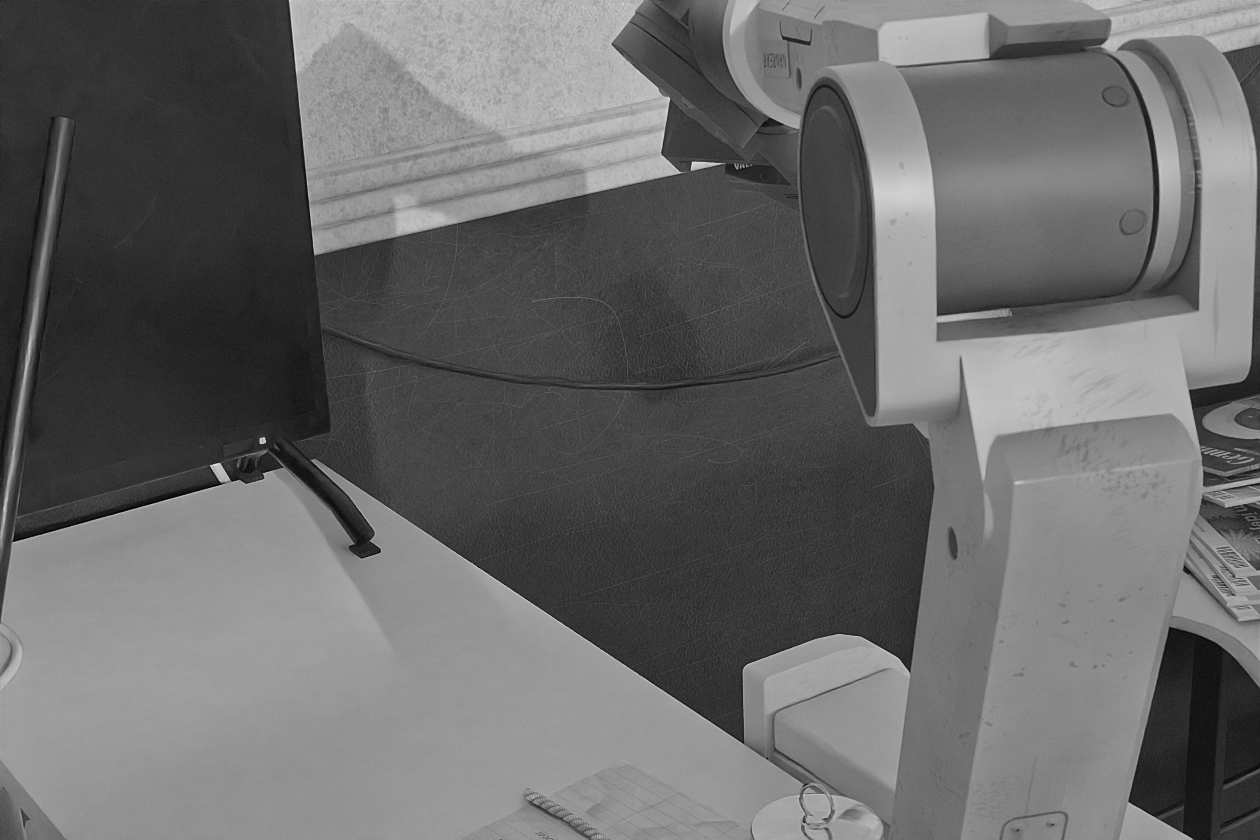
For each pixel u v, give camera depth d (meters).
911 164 0.482
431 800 1.065
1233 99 0.498
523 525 1.638
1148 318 0.502
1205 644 1.796
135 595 1.290
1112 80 0.501
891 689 1.105
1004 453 0.489
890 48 0.523
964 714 0.528
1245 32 1.912
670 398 1.682
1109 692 0.529
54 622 1.261
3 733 1.143
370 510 1.390
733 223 1.668
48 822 1.067
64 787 1.090
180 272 1.297
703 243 1.657
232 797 1.075
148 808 1.069
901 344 0.491
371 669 1.192
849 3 0.585
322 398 1.376
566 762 1.093
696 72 0.724
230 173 1.296
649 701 1.147
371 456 1.546
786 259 1.707
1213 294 0.504
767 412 1.741
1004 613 0.505
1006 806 0.547
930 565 0.534
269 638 1.231
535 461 1.627
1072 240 0.496
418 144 1.495
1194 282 0.505
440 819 1.049
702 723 1.123
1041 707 0.527
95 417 1.292
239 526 1.375
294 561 1.324
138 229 1.274
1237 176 0.496
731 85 0.678
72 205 1.247
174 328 1.305
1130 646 0.521
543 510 1.644
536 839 1.029
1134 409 0.498
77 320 1.269
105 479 1.308
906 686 1.107
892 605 1.884
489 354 1.577
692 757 1.092
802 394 1.756
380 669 1.192
